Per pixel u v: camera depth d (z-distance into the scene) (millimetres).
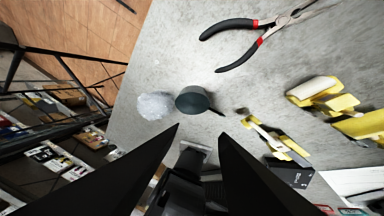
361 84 88
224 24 89
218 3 88
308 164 109
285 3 76
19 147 280
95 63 1221
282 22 77
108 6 809
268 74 108
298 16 78
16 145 277
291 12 72
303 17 72
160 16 107
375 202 144
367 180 139
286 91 111
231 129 165
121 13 811
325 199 193
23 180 805
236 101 136
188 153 193
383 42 70
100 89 1482
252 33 93
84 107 1640
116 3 779
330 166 146
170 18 106
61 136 1188
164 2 99
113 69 1185
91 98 479
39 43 1343
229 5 87
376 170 125
